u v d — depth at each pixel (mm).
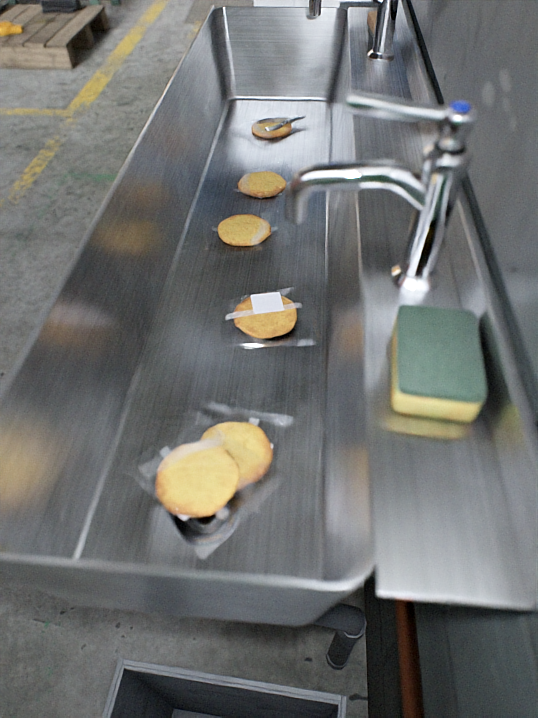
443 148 391
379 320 462
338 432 514
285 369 666
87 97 2861
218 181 980
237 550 511
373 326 457
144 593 385
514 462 334
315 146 1067
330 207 903
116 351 611
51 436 473
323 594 325
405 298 481
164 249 780
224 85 1195
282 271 798
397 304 476
